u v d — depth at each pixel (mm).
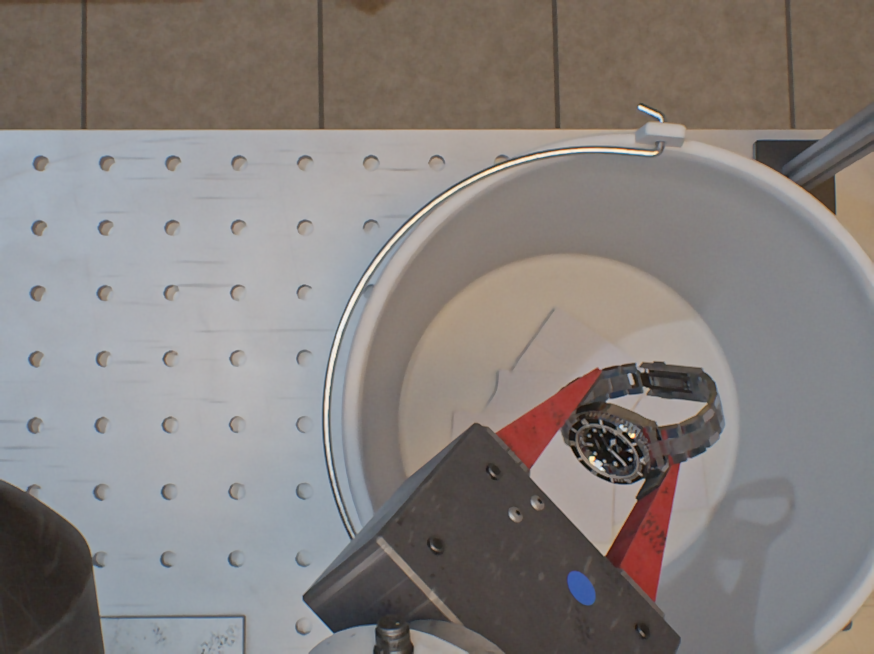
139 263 946
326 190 953
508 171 668
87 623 298
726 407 939
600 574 447
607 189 761
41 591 284
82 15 1751
